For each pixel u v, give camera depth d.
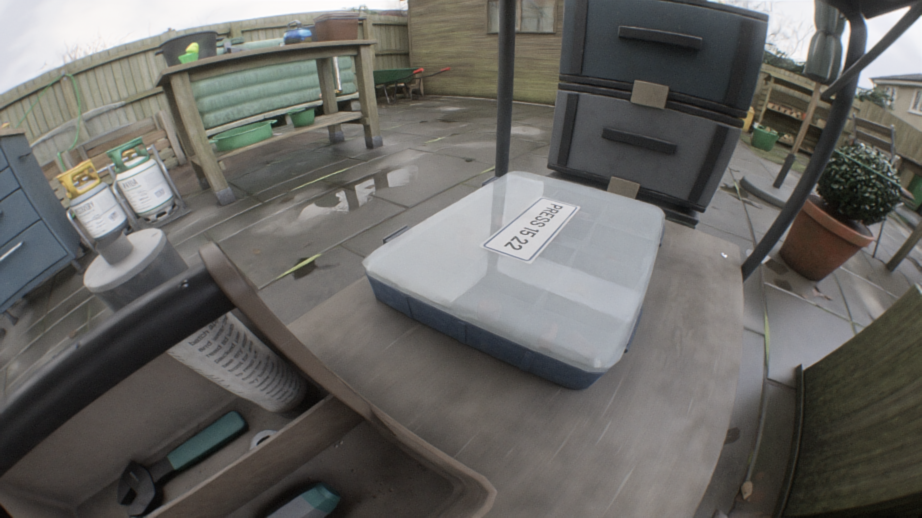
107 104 1.524
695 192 0.549
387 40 3.884
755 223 1.053
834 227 0.562
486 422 0.221
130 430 0.129
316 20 1.079
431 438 0.208
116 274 0.074
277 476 0.151
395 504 0.153
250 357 0.149
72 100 1.110
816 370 0.384
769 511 0.195
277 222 1.031
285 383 0.180
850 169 0.467
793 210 0.279
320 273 0.794
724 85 0.376
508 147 0.521
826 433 0.237
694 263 0.393
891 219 1.358
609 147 0.612
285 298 0.710
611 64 0.479
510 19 0.330
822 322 0.557
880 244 0.941
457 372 0.265
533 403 0.235
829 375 0.332
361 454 0.189
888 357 0.192
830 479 0.144
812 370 0.398
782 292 0.685
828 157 0.205
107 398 0.115
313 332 0.299
